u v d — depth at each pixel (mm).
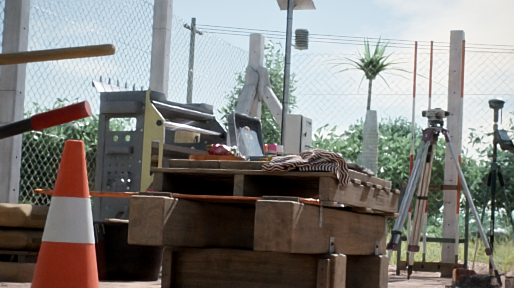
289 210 4075
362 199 4817
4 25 6689
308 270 4481
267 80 10532
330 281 4445
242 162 4528
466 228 9456
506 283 6372
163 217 4253
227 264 4604
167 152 6472
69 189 2718
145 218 4273
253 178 4573
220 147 4676
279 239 4078
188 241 4475
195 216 4537
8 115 6622
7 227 5479
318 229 4375
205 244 4642
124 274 5523
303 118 9583
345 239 4747
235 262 4593
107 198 6209
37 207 5486
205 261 4639
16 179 6649
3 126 2485
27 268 4797
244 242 5072
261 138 5639
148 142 6098
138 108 6113
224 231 4839
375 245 5232
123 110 6138
